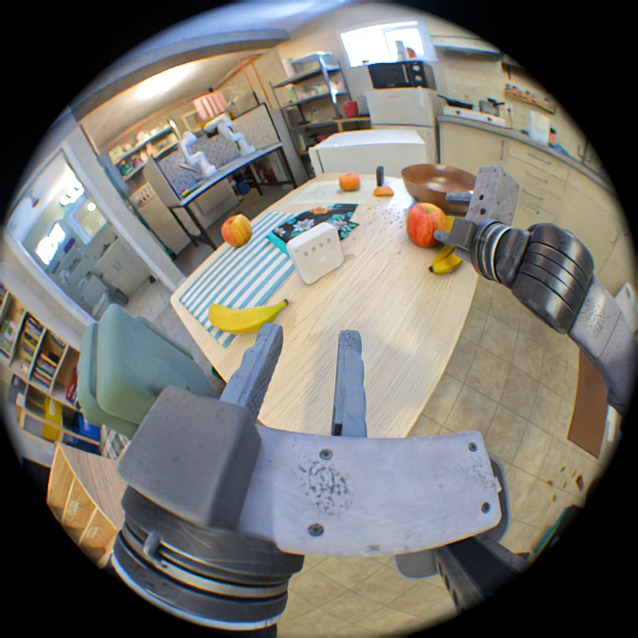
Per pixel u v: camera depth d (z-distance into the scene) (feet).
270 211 1.893
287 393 0.857
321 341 0.951
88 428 3.447
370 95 2.915
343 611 0.834
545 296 0.274
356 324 0.949
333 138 2.488
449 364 2.877
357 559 1.557
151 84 2.066
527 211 2.650
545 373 2.048
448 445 0.187
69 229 4.310
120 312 1.973
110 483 0.423
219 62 3.011
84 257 5.420
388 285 1.018
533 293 0.306
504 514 0.865
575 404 1.395
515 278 0.396
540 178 1.800
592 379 1.313
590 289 0.186
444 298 0.888
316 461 0.187
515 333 2.664
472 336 2.968
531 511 0.906
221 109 5.235
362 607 0.845
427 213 0.969
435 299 0.900
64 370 3.156
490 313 3.046
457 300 0.860
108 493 0.364
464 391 2.569
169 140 6.235
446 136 2.832
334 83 3.799
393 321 0.905
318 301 1.082
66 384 3.238
